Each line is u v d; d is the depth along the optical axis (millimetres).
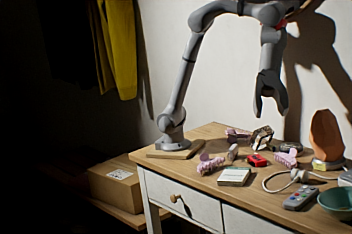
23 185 4029
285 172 1802
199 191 1865
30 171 4047
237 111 2223
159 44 2504
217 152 2026
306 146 1990
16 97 4027
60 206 3562
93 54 2735
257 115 1762
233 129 2077
